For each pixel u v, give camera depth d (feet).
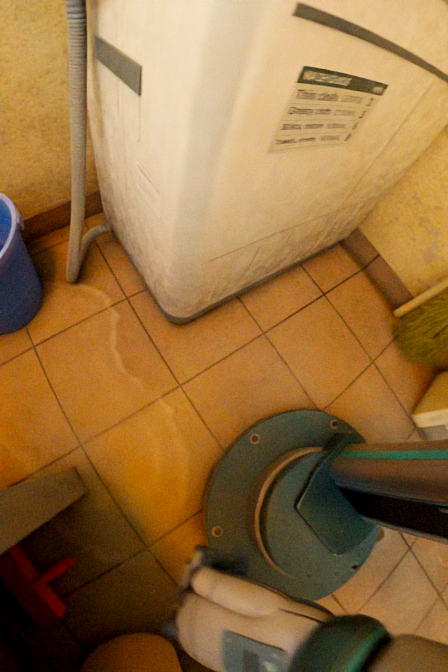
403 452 1.328
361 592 1.925
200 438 2.211
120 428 2.089
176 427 2.200
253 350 2.621
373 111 1.051
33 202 2.157
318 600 1.842
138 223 1.698
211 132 0.801
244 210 1.298
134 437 2.089
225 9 0.453
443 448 1.096
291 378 2.605
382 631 0.276
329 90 0.802
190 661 1.442
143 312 2.504
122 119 1.141
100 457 1.964
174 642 1.494
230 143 0.848
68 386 2.102
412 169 2.308
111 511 1.827
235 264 1.859
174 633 0.505
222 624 0.374
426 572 2.098
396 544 2.175
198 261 1.523
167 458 2.089
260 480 1.986
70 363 2.174
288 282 3.030
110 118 1.252
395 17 0.560
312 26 0.524
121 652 1.220
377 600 1.909
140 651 1.244
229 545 1.791
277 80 0.670
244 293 2.836
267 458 2.118
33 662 1.146
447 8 0.556
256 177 1.102
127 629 1.467
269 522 1.653
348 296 3.185
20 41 1.014
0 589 1.327
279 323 2.801
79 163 1.484
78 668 1.222
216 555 0.581
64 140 1.848
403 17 0.566
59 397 2.050
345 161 1.389
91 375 2.185
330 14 0.497
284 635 0.322
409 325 2.789
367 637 0.265
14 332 2.132
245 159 0.955
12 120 1.427
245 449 2.108
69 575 1.544
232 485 1.978
